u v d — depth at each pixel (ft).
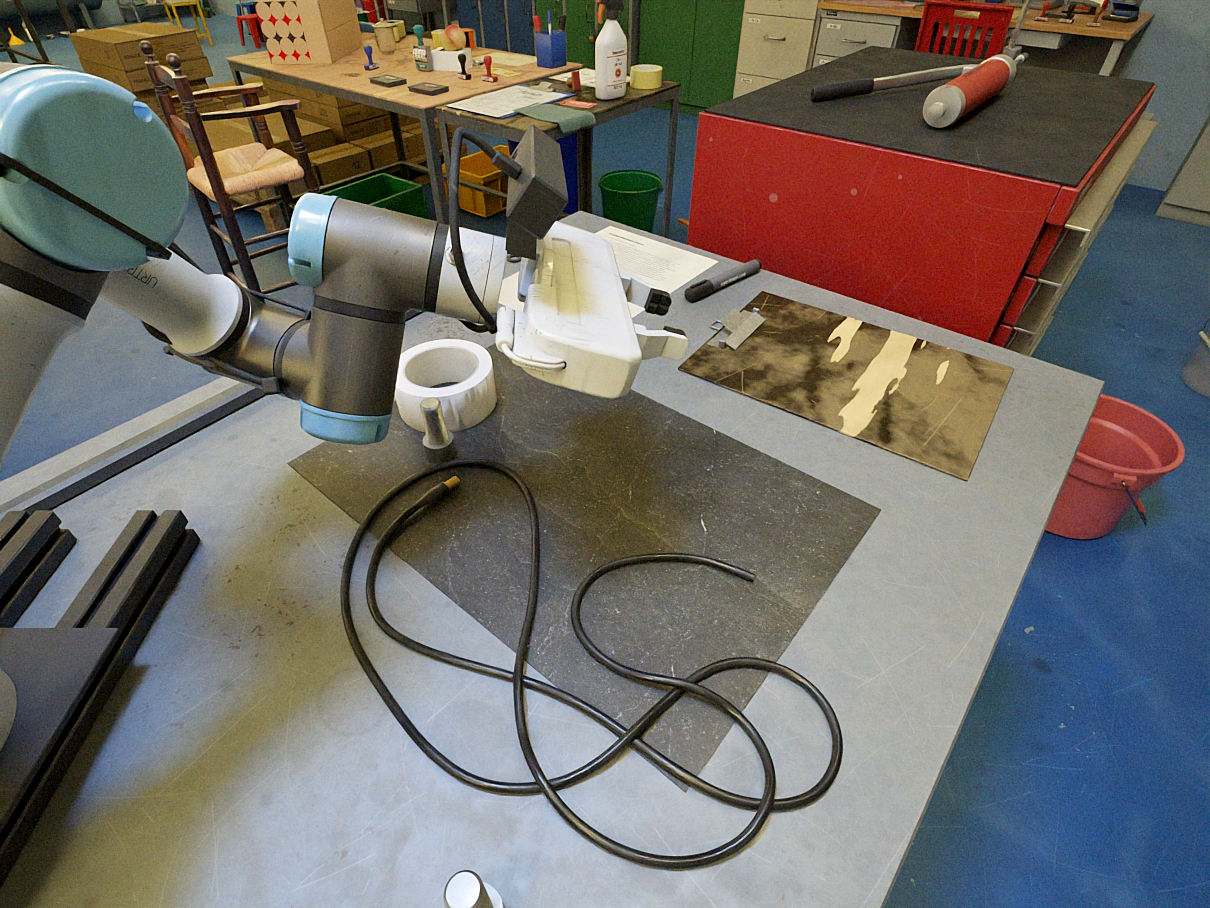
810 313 2.725
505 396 2.328
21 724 1.283
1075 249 3.061
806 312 2.732
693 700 1.462
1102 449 5.344
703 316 2.738
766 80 12.213
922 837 3.570
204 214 7.247
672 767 1.331
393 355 1.464
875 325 2.648
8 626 1.616
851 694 1.470
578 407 2.275
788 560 1.756
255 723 1.437
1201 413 6.328
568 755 1.377
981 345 2.547
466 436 2.165
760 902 1.172
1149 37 9.957
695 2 12.988
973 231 2.823
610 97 6.043
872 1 10.749
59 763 1.336
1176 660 4.344
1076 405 2.253
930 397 2.281
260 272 8.893
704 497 1.938
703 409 2.262
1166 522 5.271
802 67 11.675
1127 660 4.351
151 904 1.179
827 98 3.462
